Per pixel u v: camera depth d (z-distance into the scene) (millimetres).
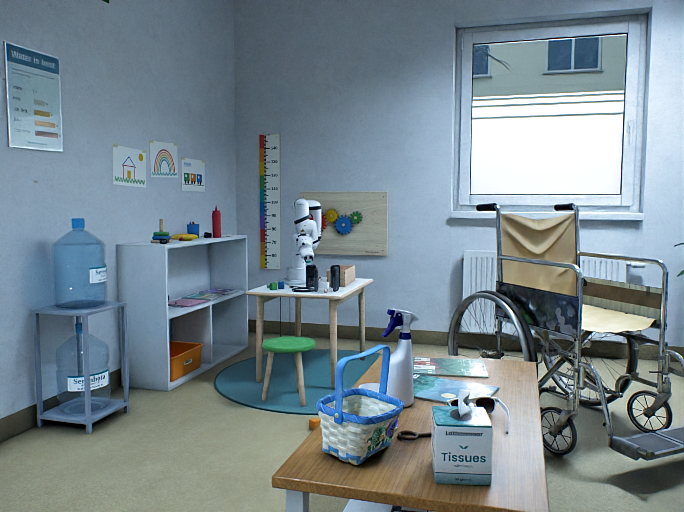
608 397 2883
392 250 4314
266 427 2734
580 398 3045
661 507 2028
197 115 4047
